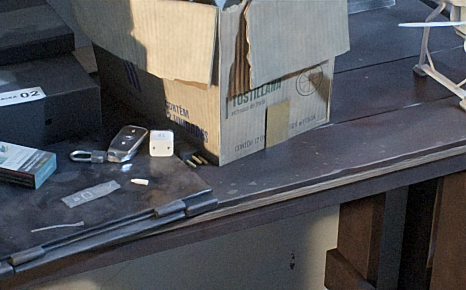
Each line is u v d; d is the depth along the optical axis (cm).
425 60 173.5
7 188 135.2
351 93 163.3
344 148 149.2
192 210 133.6
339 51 146.6
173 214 133.1
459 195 174.8
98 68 161.7
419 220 224.5
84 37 176.5
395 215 228.5
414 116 157.3
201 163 145.4
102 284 202.1
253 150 147.8
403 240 232.8
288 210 143.6
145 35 141.0
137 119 155.7
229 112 141.7
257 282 219.7
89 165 140.2
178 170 139.4
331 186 144.1
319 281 227.6
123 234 129.6
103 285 202.4
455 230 178.0
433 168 152.2
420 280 228.8
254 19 136.0
